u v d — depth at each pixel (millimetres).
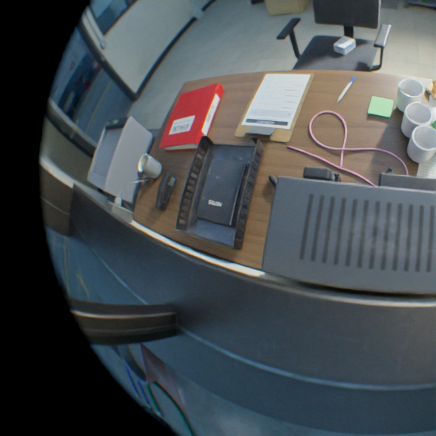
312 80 830
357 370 219
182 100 788
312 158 709
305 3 2279
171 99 1846
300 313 251
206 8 2725
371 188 421
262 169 699
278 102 790
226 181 668
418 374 213
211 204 640
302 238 388
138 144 742
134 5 1120
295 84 820
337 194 418
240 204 590
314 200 414
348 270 369
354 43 1270
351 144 725
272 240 387
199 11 2474
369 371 219
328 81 825
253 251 605
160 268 260
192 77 1943
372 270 368
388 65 1854
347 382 211
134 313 145
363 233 391
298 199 415
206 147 713
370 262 373
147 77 2015
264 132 718
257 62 1931
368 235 390
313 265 372
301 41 2020
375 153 712
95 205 294
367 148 713
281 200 414
